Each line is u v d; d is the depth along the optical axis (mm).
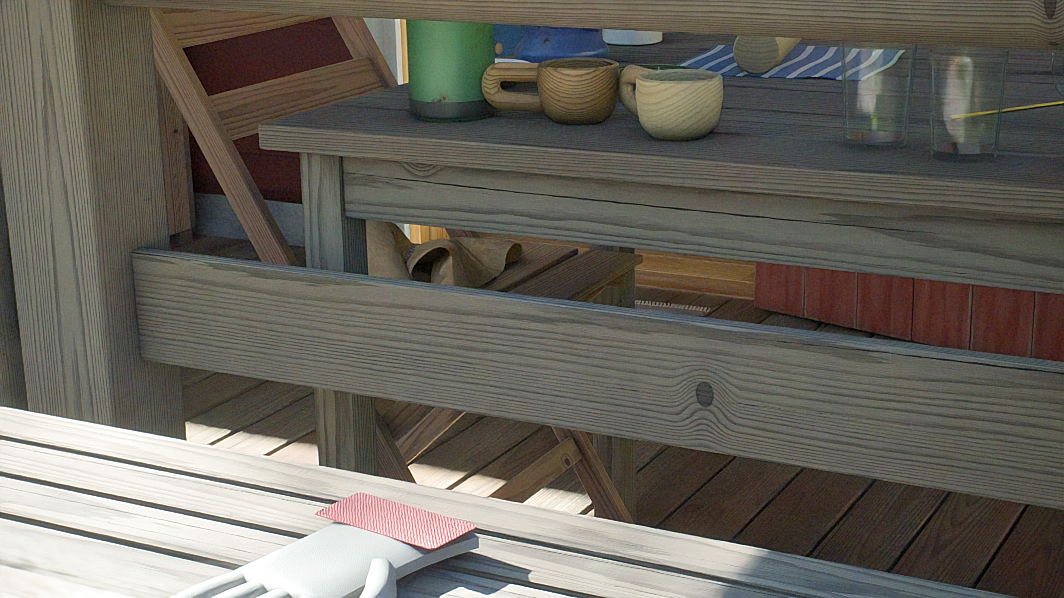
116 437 1552
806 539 2638
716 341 1551
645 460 2966
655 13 1472
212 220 4573
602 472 2537
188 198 4465
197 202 4581
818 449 1531
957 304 3442
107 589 1272
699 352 1562
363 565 1225
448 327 1684
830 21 1402
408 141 1786
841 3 1388
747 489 2832
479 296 1659
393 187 1857
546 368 1643
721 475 2892
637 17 1484
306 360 1779
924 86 2006
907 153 1643
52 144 1798
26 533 1352
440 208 1836
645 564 1284
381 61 2525
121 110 1820
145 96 1851
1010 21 1331
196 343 1843
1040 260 1549
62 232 1824
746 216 1672
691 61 2226
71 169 1795
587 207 1752
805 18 1410
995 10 1332
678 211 1705
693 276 4085
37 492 1432
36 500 1416
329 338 1757
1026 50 2255
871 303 3581
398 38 4135
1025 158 1608
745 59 2093
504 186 1791
